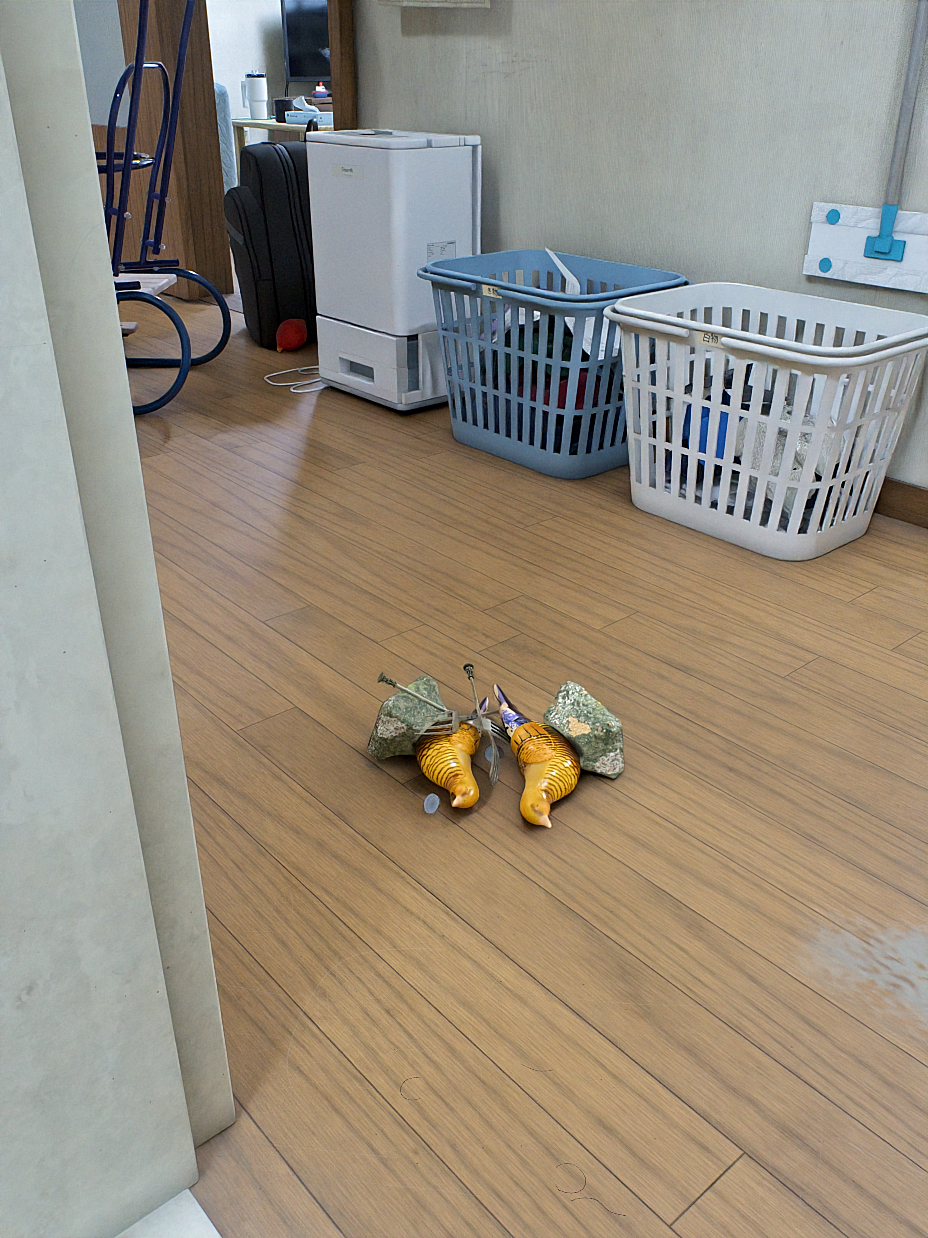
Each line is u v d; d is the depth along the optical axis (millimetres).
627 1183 673
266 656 1265
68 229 440
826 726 1136
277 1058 756
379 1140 699
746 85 1627
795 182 1615
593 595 1412
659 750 1096
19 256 411
